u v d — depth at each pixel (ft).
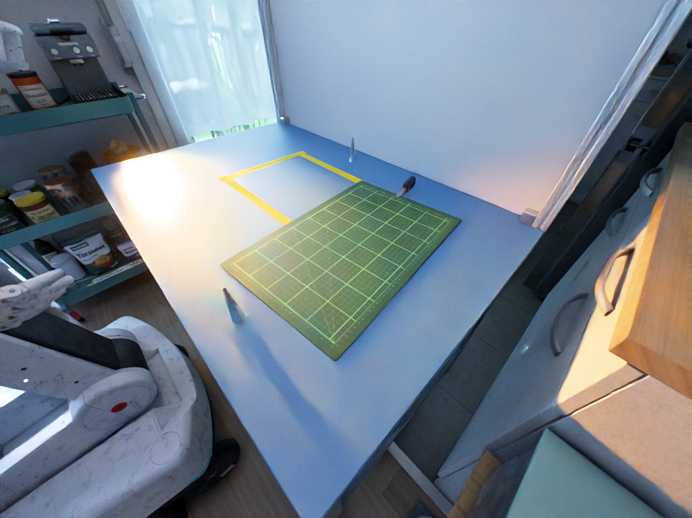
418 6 1.879
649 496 1.006
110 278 4.145
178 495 2.196
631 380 0.858
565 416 1.129
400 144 2.555
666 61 5.089
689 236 1.172
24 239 3.233
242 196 2.245
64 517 1.703
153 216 2.020
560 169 1.753
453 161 2.258
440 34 1.868
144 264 4.401
